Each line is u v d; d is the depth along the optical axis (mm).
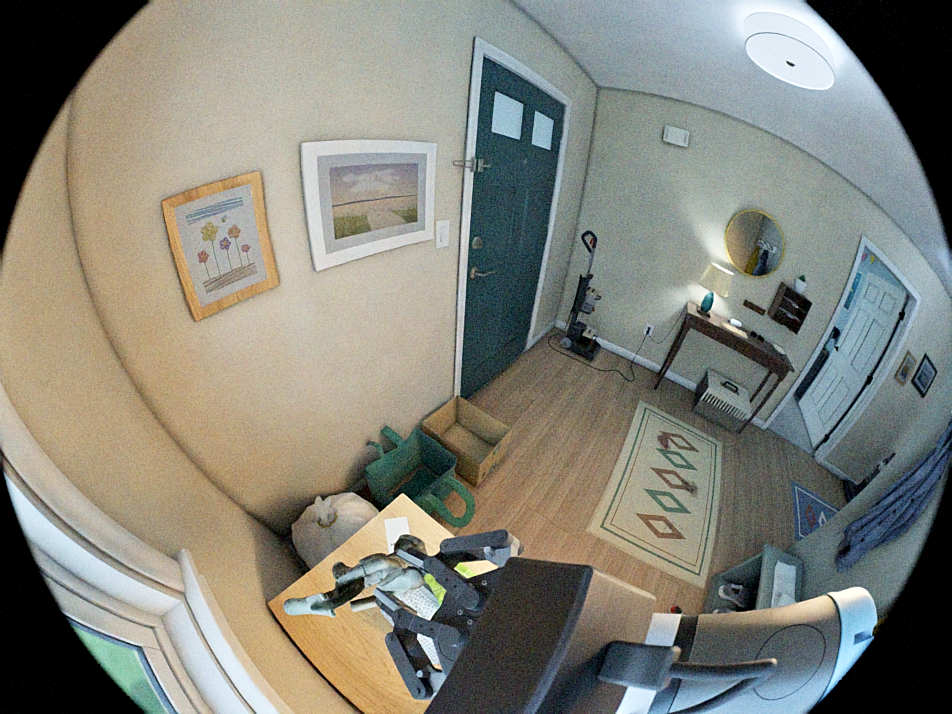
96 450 141
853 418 1000
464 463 1412
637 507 1364
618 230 2111
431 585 465
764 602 452
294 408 873
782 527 1024
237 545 500
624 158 1758
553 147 1461
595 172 1971
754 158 1067
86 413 141
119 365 308
